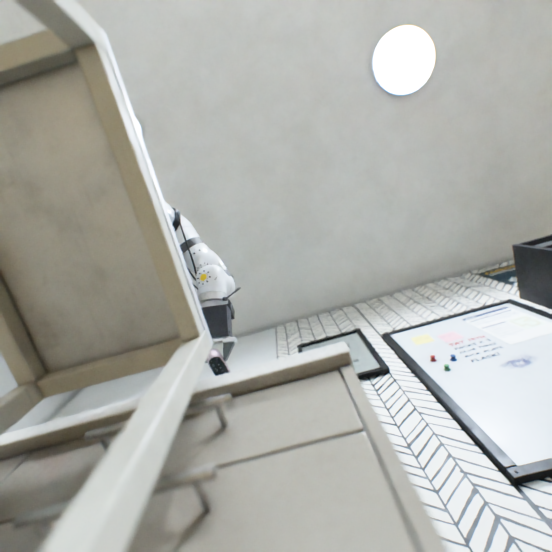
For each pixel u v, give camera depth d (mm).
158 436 284
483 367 1119
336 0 1755
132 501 227
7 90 437
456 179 1955
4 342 482
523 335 1228
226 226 2011
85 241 481
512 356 1131
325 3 1758
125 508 218
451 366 1177
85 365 509
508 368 1078
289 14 1769
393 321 1706
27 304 501
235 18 1772
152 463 264
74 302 501
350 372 466
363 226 2013
